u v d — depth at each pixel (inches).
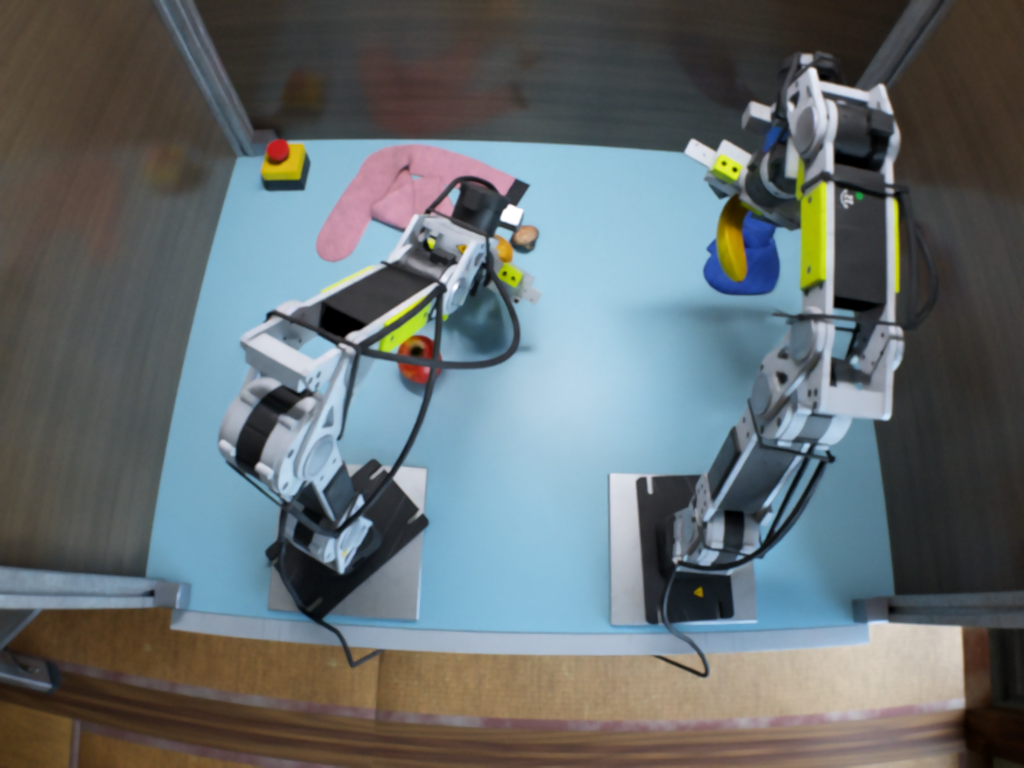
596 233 38.75
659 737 55.50
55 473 23.41
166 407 33.09
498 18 31.09
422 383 34.95
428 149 40.61
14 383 20.78
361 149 40.70
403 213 37.95
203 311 36.18
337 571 27.60
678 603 30.35
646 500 32.15
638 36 31.86
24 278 21.00
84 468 25.52
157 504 32.05
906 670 57.67
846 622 30.84
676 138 39.97
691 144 25.59
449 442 33.81
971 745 53.76
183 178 33.26
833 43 30.71
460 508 32.59
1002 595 21.53
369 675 56.93
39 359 22.25
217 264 37.34
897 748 54.87
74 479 24.75
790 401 18.47
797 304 37.48
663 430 34.38
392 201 37.92
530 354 35.74
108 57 24.47
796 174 20.12
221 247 37.79
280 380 16.14
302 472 17.66
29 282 21.32
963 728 55.25
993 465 24.43
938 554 27.92
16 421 20.94
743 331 36.68
